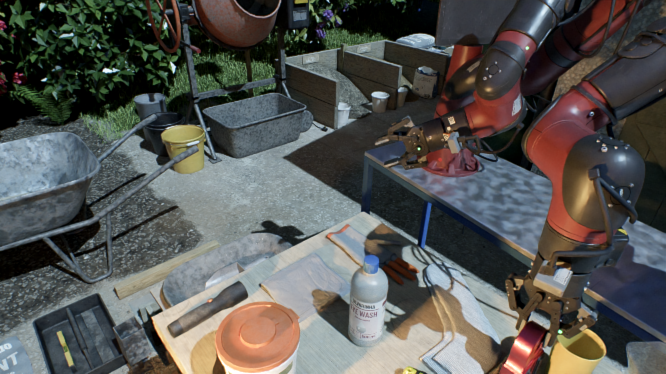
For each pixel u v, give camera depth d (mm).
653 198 1711
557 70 1144
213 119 3212
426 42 5089
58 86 3511
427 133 984
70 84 3553
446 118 971
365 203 1580
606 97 600
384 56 5149
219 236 2441
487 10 1157
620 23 964
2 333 1825
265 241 1632
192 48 2788
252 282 930
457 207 1188
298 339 590
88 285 2082
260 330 595
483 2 1141
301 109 3427
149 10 2979
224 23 2894
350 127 3881
